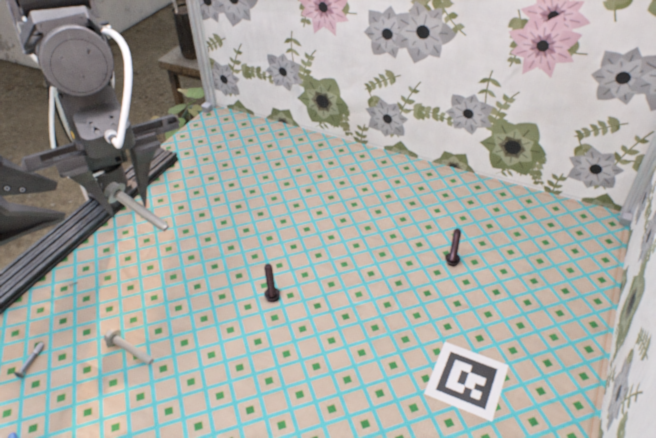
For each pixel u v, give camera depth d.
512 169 1.100
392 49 1.056
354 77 1.133
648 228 0.834
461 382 0.792
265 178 1.147
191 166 1.183
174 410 0.770
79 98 0.577
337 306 0.898
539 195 1.089
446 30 0.985
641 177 0.970
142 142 0.635
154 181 1.148
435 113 1.100
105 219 1.053
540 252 0.976
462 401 0.770
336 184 1.128
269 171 1.165
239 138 1.257
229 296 0.918
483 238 1.005
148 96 2.884
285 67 1.197
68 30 0.501
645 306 0.693
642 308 0.706
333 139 1.246
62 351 0.845
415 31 1.012
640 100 0.911
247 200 1.097
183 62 2.367
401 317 0.879
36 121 2.728
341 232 1.024
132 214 1.074
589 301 0.894
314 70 1.167
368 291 0.919
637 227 0.933
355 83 1.141
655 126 0.925
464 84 1.034
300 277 0.945
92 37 0.511
